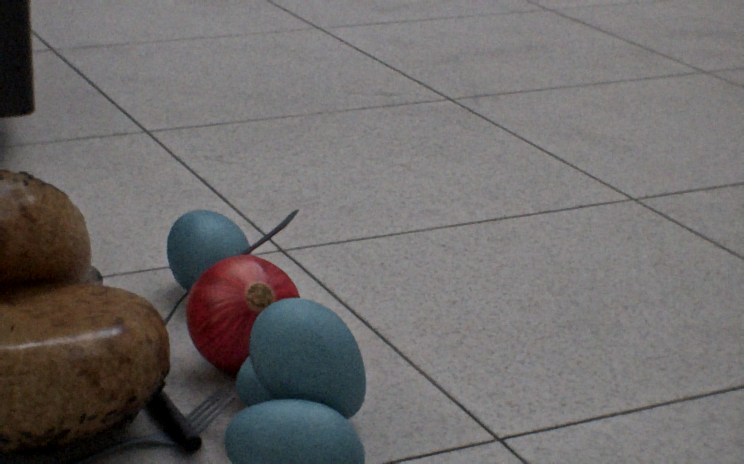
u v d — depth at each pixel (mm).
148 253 1201
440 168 1419
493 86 1688
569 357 1052
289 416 838
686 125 1575
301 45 1829
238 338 973
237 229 1108
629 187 1387
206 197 1325
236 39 1846
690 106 1641
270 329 871
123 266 1175
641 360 1051
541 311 1123
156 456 906
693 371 1038
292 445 829
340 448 836
